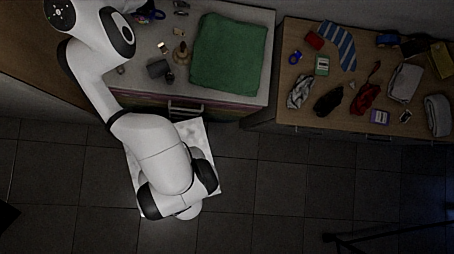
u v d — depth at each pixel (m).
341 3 1.324
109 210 2.059
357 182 2.406
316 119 1.447
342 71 1.486
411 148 2.512
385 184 2.449
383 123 1.496
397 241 2.437
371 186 2.426
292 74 1.438
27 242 1.963
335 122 1.464
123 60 0.666
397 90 1.504
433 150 2.547
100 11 0.617
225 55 1.322
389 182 2.457
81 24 0.588
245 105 1.385
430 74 1.575
